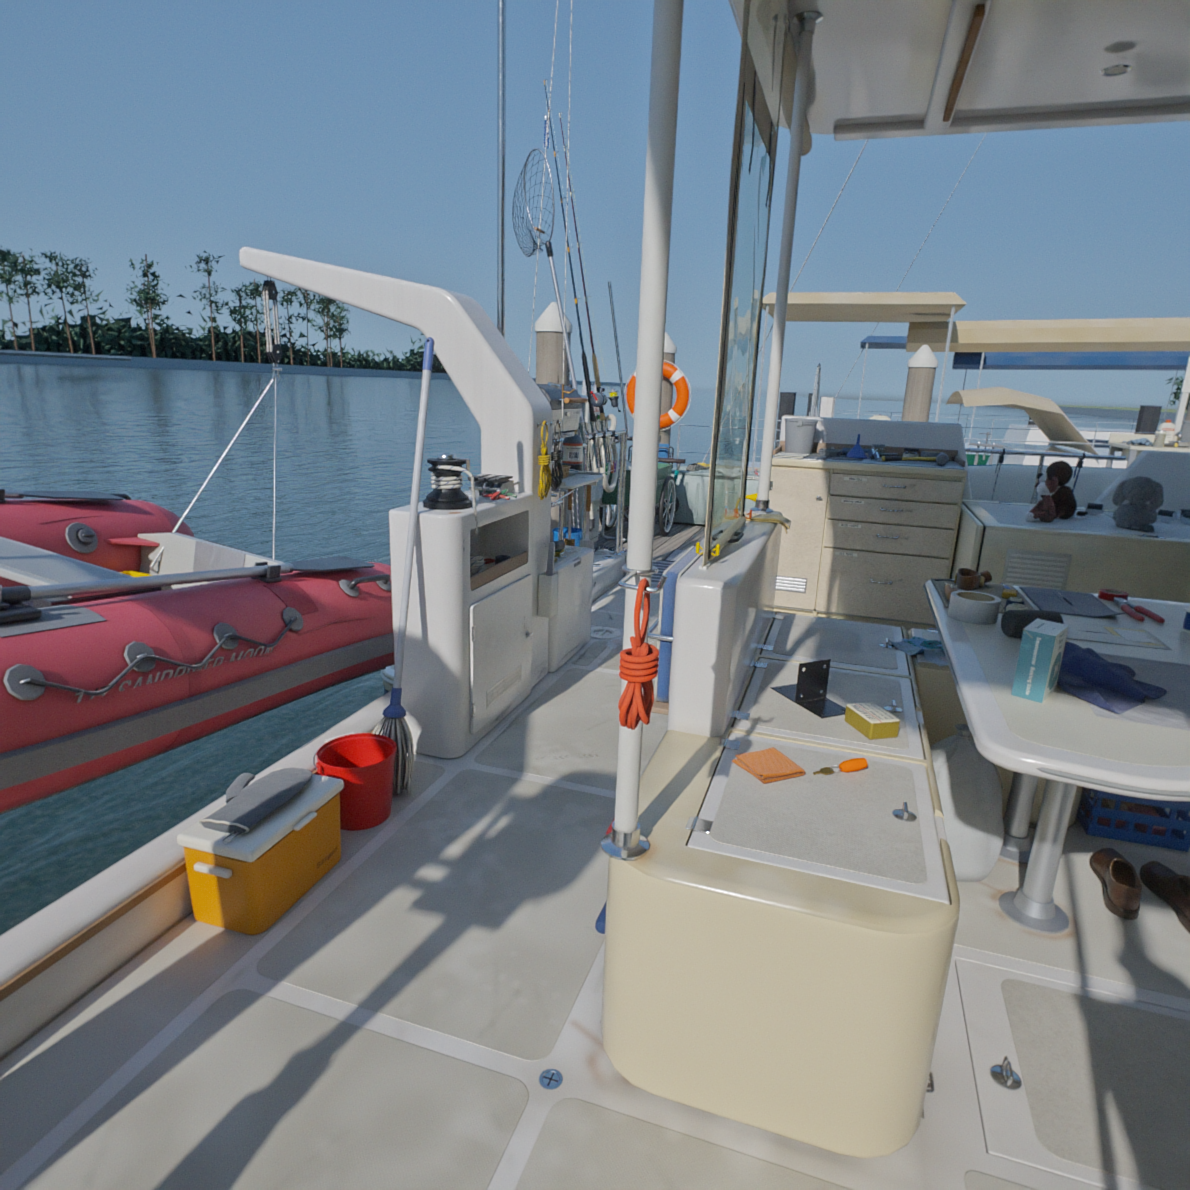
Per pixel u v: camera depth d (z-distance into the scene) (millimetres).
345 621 2518
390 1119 1271
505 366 2762
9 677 1515
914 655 2299
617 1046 1345
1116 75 2426
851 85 2671
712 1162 1220
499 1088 1334
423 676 2428
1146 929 1800
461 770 2421
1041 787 2182
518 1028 1459
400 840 2039
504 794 2286
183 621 1958
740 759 1559
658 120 973
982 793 1892
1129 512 3357
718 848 1279
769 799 1435
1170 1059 1444
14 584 2654
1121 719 1177
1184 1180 1219
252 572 2303
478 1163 1205
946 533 3821
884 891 1182
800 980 1172
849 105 2856
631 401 7258
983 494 4605
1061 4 2076
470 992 1541
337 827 1908
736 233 1602
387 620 2738
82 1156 1193
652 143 983
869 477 3872
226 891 1654
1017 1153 1254
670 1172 1202
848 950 1134
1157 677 1365
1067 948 1728
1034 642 1221
